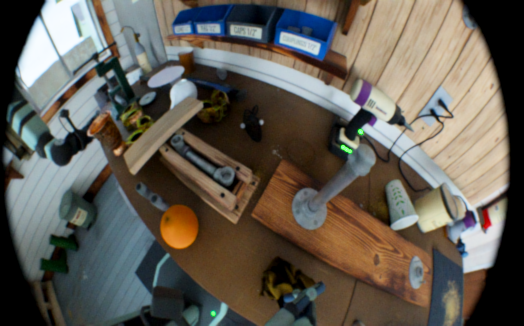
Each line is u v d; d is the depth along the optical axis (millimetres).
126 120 333
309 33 280
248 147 351
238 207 256
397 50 201
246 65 528
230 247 232
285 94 494
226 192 235
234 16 261
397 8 135
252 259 224
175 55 669
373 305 163
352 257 208
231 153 339
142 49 582
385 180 325
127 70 892
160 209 253
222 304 590
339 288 193
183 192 279
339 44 292
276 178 290
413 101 244
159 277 611
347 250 215
